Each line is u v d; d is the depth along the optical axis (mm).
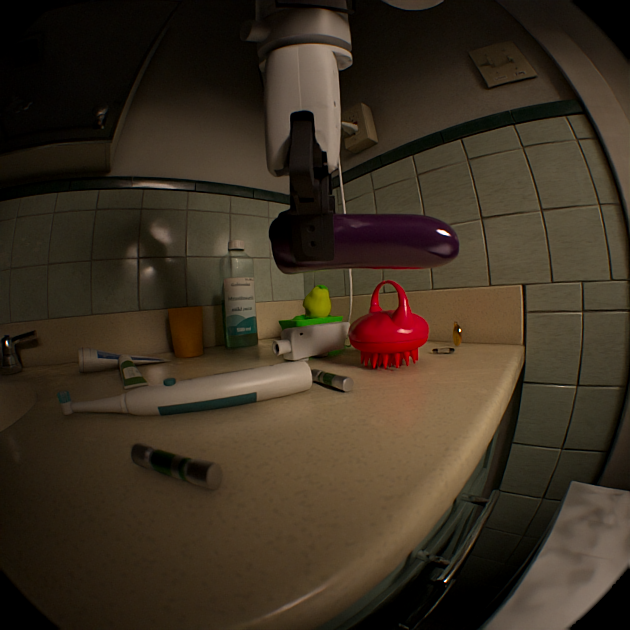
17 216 241
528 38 135
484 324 352
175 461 96
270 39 107
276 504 87
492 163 307
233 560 54
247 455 127
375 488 93
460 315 386
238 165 605
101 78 230
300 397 220
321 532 70
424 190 421
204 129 532
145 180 442
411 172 435
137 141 424
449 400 175
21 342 262
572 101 140
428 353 343
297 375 221
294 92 122
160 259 485
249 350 482
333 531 70
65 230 335
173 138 483
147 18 229
